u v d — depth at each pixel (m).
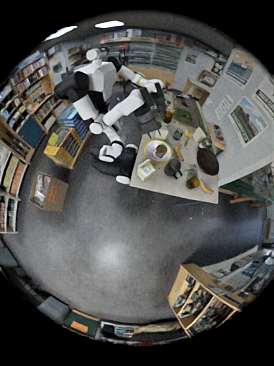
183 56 1.402
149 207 1.369
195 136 0.796
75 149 1.358
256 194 0.661
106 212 1.294
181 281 0.836
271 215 1.177
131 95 0.314
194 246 1.202
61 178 1.378
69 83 0.215
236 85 0.333
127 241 1.188
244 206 1.483
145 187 0.636
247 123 0.362
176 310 0.464
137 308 0.707
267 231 1.122
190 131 0.807
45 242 0.966
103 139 1.682
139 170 0.573
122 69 0.442
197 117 0.924
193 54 1.176
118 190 1.411
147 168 0.581
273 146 0.170
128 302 0.768
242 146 0.446
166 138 0.787
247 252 0.924
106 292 0.824
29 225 0.982
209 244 1.210
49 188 0.925
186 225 1.314
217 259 1.095
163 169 0.688
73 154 1.339
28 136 1.108
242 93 0.309
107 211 1.300
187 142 0.783
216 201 0.643
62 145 1.035
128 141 1.702
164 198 1.428
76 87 0.248
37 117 1.165
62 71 1.294
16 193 1.012
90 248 1.092
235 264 0.793
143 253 1.144
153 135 0.784
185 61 1.572
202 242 1.224
